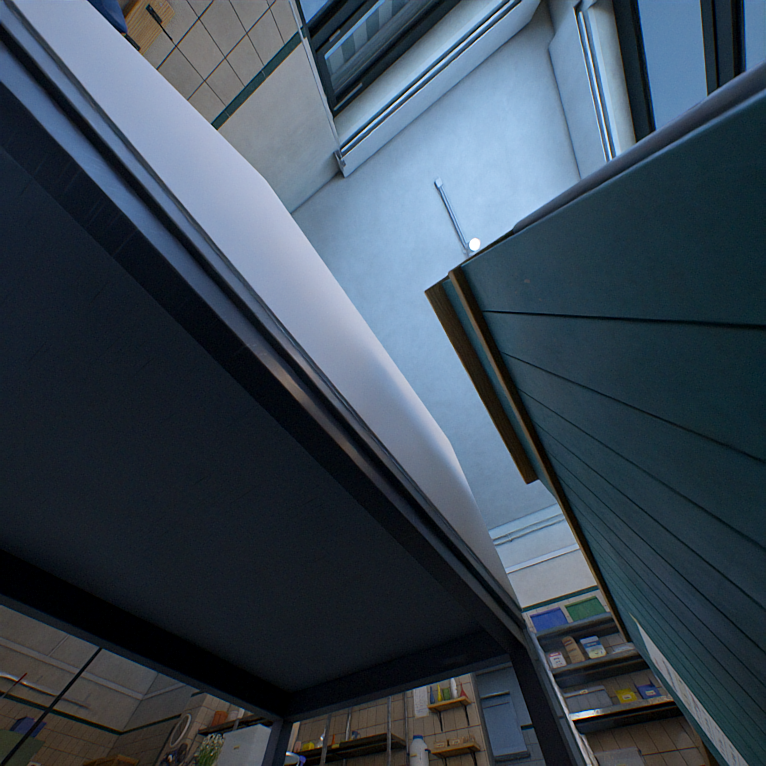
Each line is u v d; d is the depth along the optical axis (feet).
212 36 3.160
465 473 11.897
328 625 1.575
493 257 0.924
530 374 1.226
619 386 0.671
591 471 1.184
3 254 0.735
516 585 10.780
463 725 8.378
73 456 1.037
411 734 8.869
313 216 7.735
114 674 16.817
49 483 1.098
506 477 11.991
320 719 10.710
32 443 1.011
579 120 6.490
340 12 4.201
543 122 6.842
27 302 0.790
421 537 1.041
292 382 0.822
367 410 1.191
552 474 1.885
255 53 3.583
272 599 1.459
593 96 6.055
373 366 1.914
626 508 1.050
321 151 6.122
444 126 6.881
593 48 5.646
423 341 9.317
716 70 4.589
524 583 10.681
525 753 13.171
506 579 1.770
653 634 1.788
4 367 0.879
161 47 2.982
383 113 6.093
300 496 1.126
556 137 6.968
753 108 0.253
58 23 0.723
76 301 0.788
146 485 1.101
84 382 0.901
